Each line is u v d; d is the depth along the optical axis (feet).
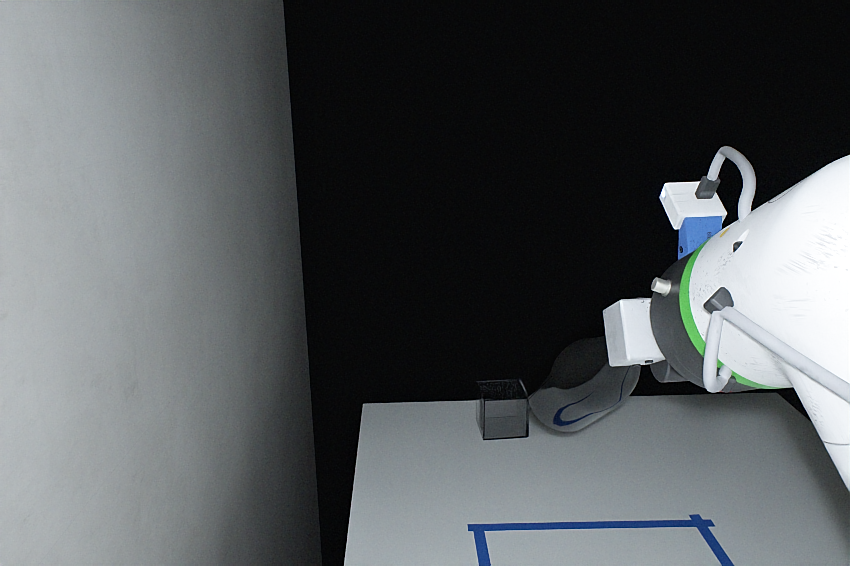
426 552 2.989
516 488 3.434
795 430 3.952
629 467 3.603
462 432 3.969
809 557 2.939
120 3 2.010
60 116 1.653
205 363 2.737
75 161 1.720
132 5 2.096
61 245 1.643
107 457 1.865
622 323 1.633
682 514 3.223
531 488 3.432
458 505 3.306
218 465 2.892
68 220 1.679
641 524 3.153
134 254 2.066
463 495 3.383
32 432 1.507
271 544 3.900
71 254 1.690
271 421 3.953
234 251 3.210
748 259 1.149
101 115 1.869
